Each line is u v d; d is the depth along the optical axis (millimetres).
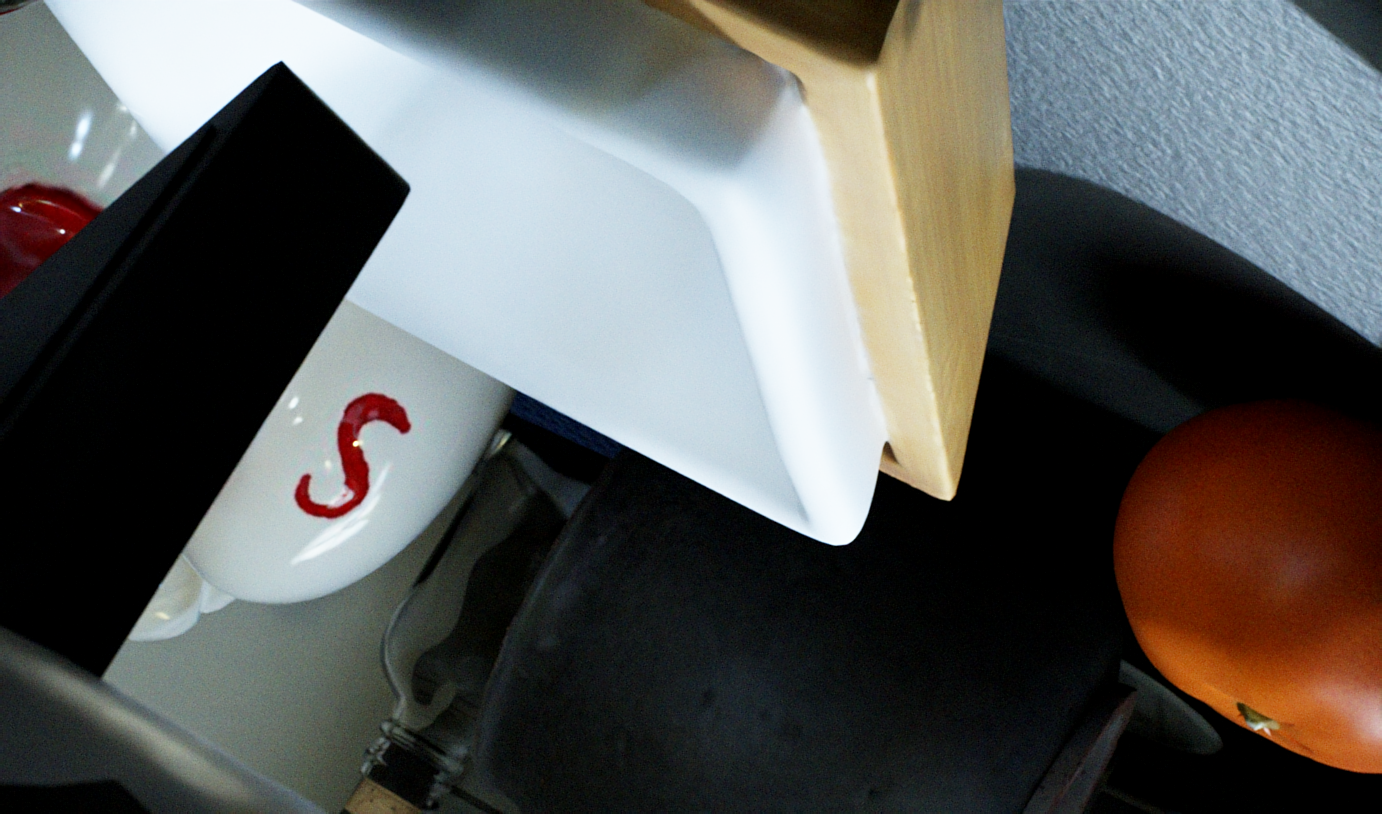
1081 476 435
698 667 405
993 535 415
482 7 221
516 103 220
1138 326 353
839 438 282
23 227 378
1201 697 347
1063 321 368
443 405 414
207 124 63
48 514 52
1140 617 339
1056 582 417
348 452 409
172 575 463
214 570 419
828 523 304
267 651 679
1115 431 402
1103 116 295
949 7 238
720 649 405
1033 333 380
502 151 324
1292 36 253
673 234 318
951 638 403
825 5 211
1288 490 322
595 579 422
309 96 62
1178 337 348
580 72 218
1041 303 366
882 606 403
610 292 322
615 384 323
